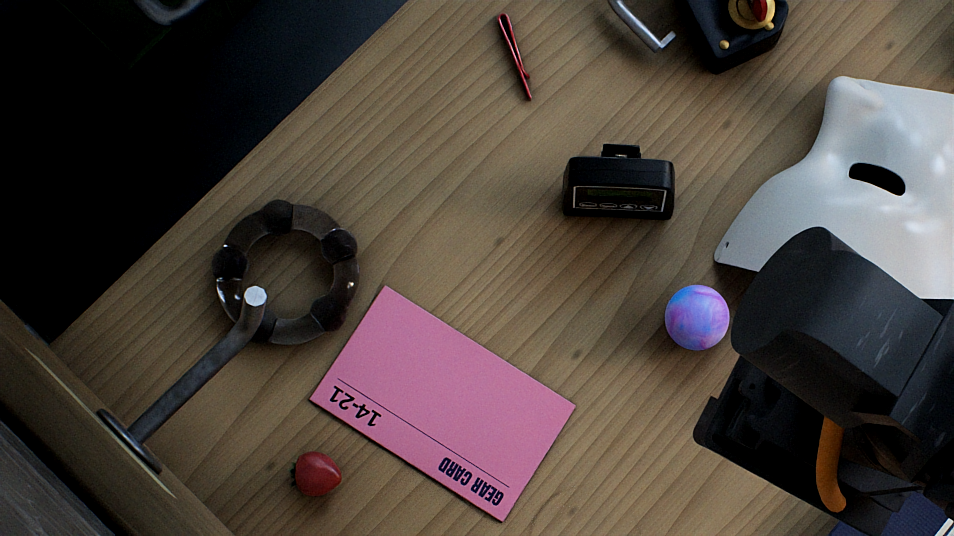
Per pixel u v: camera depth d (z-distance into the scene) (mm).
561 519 1124
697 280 1155
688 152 1169
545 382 1138
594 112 1170
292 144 1156
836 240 759
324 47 1928
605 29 1181
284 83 1918
